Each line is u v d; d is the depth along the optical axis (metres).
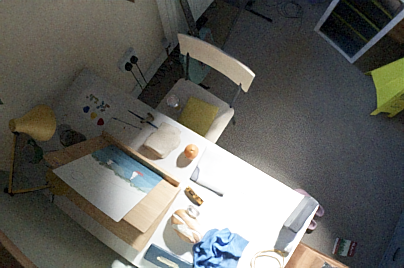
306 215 0.786
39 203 0.822
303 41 1.858
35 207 0.770
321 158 1.645
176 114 1.249
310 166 1.633
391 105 1.525
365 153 1.650
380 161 1.635
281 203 0.871
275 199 0.875
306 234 1.529
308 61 1.815
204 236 0.817
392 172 1.614
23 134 0.863
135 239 0.785
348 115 1.717
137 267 0.861
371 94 1.759
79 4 0.775
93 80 0.982
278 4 1.940
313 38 1.867
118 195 0.615
